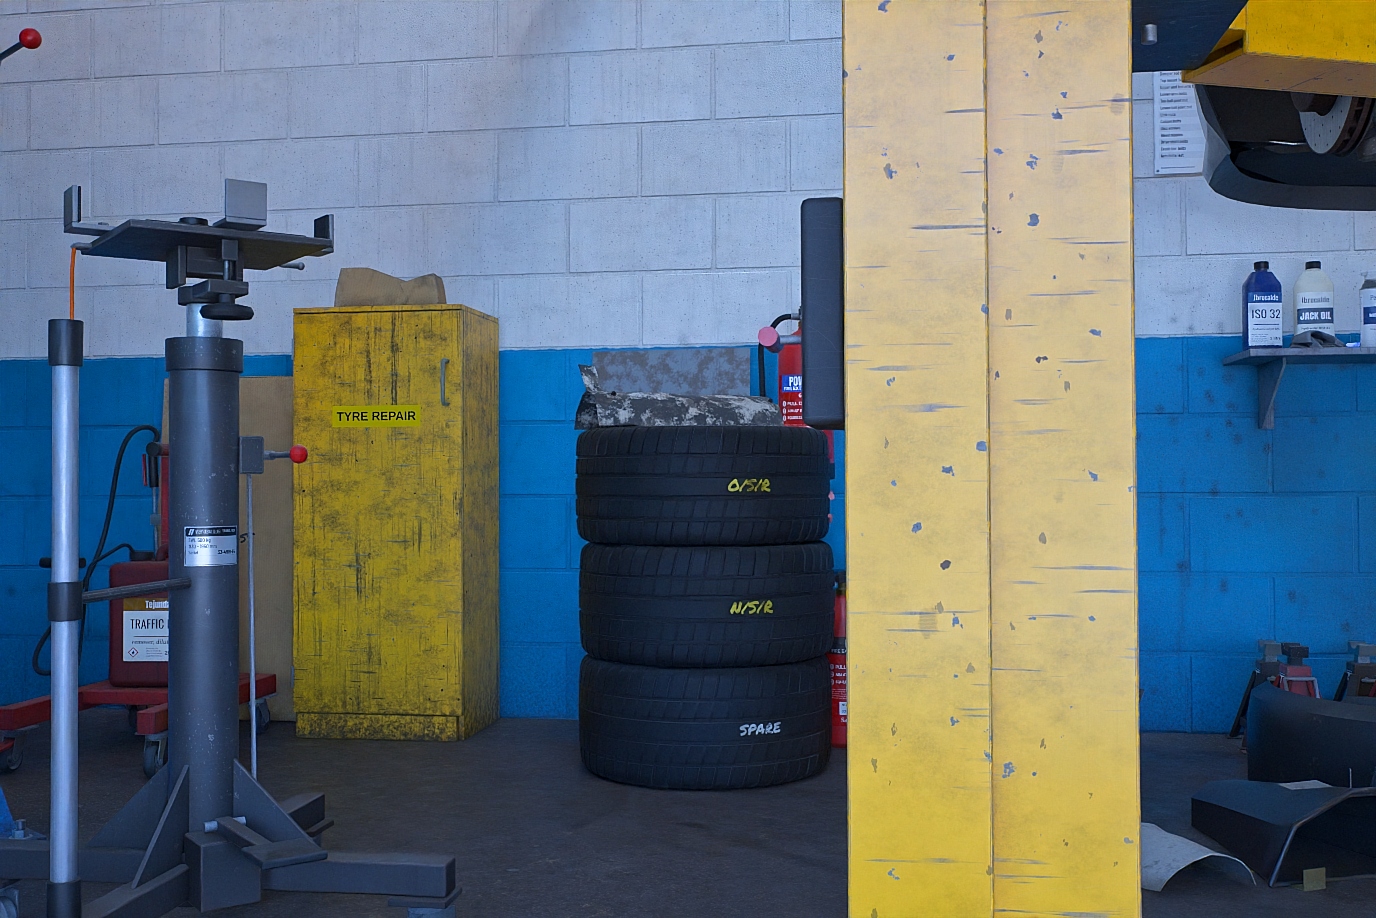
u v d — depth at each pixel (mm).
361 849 2692
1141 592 3882
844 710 3669
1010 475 1191
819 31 4051
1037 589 1186
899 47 1197
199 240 2044
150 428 4012
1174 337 3883
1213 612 3851
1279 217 3843
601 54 4156
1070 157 1188
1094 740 1176
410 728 3811
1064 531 1183
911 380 1190
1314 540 3813
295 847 1843
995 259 1196
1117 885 1171
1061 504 1184
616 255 4134
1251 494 3844
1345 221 3815
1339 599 3800
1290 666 3458
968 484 1181
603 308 4137
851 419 1197
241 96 4330
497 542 4135
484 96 4207
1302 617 3814
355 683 3838
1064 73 1190
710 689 3166
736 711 3170
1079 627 1180
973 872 1174
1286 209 3840
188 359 2077
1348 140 2111
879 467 1193
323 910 2312
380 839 2766
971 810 1176
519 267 4181
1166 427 3880
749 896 2378
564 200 4166
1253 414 3847
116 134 4395
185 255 2086
